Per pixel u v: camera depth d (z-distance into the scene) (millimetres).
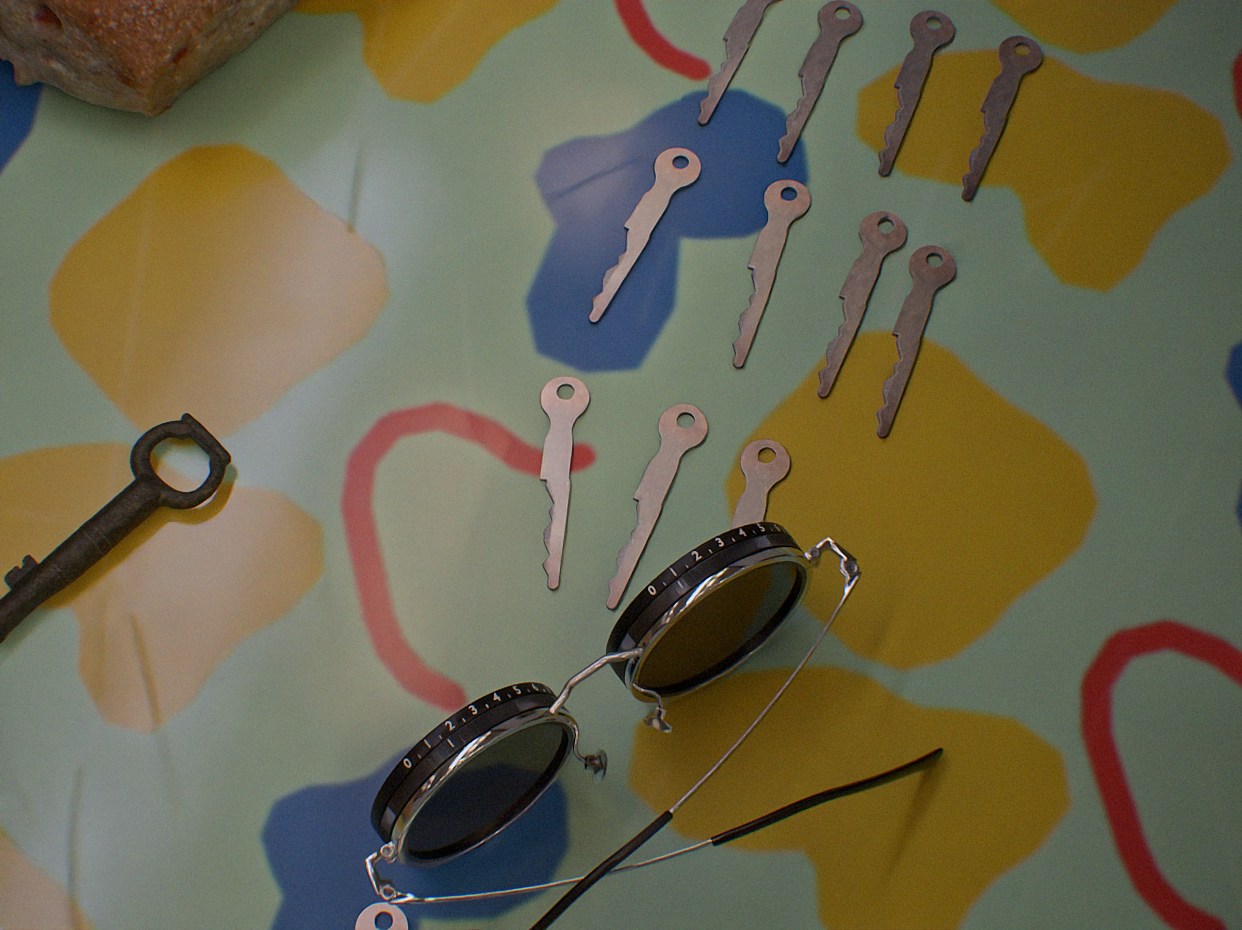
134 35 578
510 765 507
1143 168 603
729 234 599
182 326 595
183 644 556
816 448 571
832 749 536
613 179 609
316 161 616
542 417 578
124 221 611
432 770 485
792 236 598
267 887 527
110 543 561
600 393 580
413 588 559
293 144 619
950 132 611
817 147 610
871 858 524
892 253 595
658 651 511
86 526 560
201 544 567
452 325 591
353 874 528
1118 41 622
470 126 618
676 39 628
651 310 590
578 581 558
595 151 613
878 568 556
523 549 562
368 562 563
